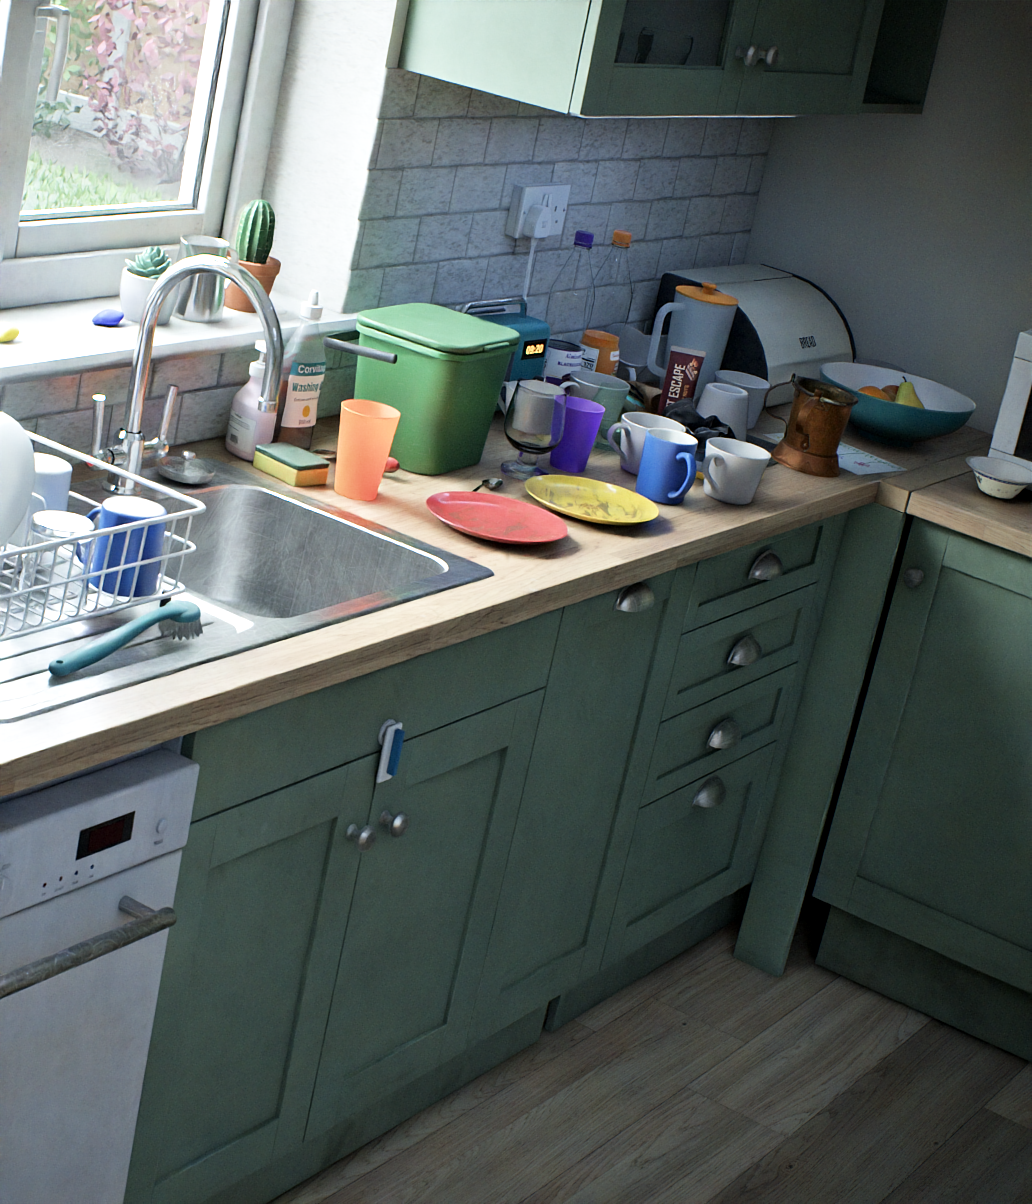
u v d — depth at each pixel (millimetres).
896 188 4515
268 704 2683
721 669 3834
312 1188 3394
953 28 4384
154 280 3349
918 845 4117
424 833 3199
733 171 4559
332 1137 3424
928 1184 3683
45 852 2477
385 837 3098
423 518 3320
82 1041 2663
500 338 3523
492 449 3722
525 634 3218
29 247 3351
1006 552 3917
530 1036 3872
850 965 4301
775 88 3863
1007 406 4059
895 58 4436
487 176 3854
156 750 2682
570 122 4005
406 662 2985
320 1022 3130
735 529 3565
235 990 2941
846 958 4304
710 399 4009
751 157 4603
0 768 2331
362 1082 3291
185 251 3414
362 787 3004
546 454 3752
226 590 3343
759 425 4196
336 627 2851
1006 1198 3680
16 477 2696
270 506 3306
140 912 2610
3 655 2598
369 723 2963
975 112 4391
